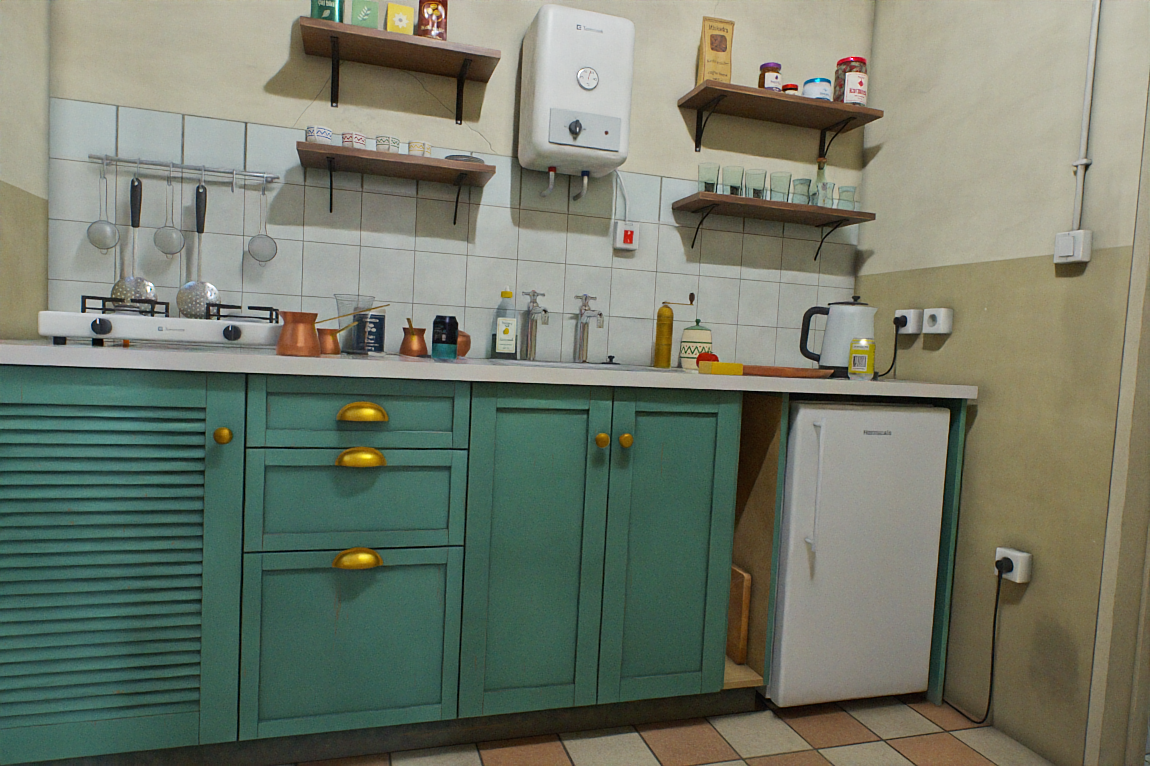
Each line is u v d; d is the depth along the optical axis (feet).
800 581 6.151
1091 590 5.540
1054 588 5.829
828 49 7.978
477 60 6.378
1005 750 5.953
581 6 7.135
